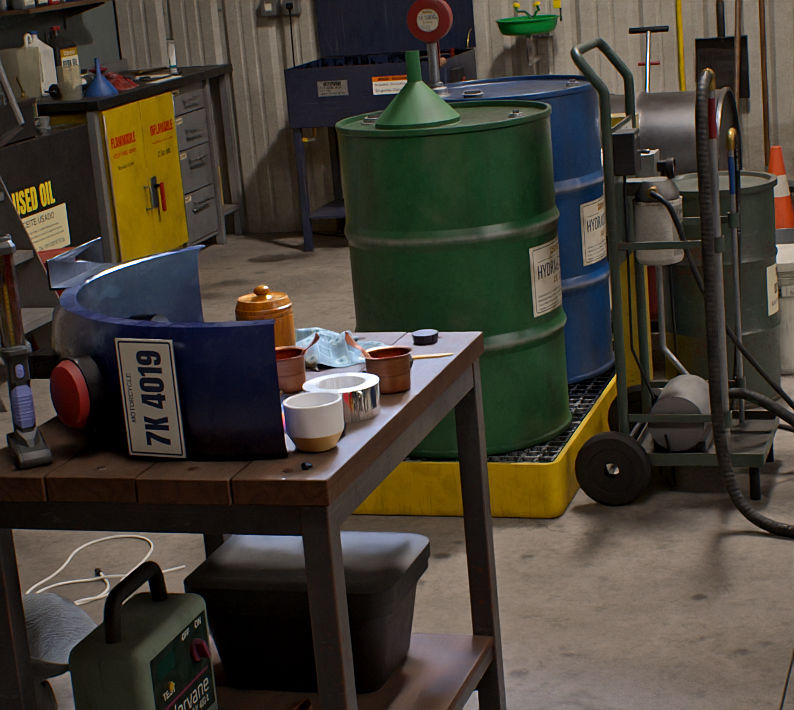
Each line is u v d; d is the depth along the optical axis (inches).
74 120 310.86
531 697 143.79
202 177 351.64
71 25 349.92
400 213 183.18
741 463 183.00
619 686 144.36
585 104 208.24
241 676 128.77
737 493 175.95
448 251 182.82
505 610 161.85
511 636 156.03
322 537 101.21
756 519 174.85
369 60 352.13
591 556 173.13
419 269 183.91
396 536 132.36
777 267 226.19
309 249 343.65
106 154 310.81
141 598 121.16
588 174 209.95
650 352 207.79
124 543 188.66
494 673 135.49
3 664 110.01
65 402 106.48
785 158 334.31
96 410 106.67
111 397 107.04
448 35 346.20
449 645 133.72
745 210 211.06
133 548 186.88
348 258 333.58
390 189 183.09
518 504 185.06
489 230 182.70
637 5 336.16
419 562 129.02
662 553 172.27
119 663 112.57
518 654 152.19
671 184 185.10
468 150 180.55
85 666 113.35
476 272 183.49
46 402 249.08
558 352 192.06
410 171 181.54
